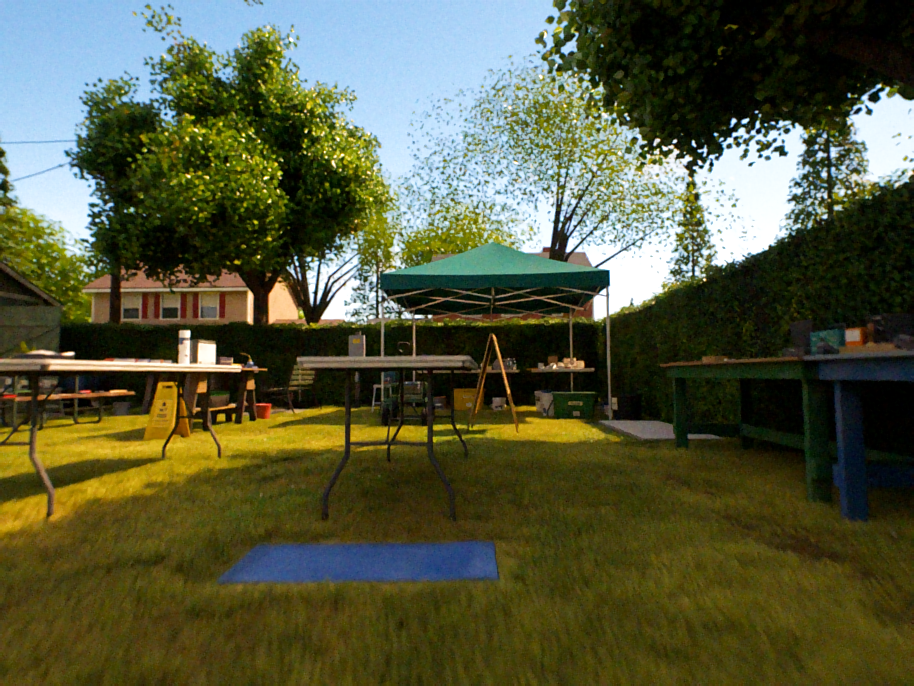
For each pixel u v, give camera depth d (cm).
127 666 118.1
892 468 231.7
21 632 134.2
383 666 112.0
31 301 1061.6
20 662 123.0
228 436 530.9
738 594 148.2
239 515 229.7
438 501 261.6
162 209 929.4
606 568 172.8
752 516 242.4
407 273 714.7
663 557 178.6
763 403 431.5
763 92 423.9
